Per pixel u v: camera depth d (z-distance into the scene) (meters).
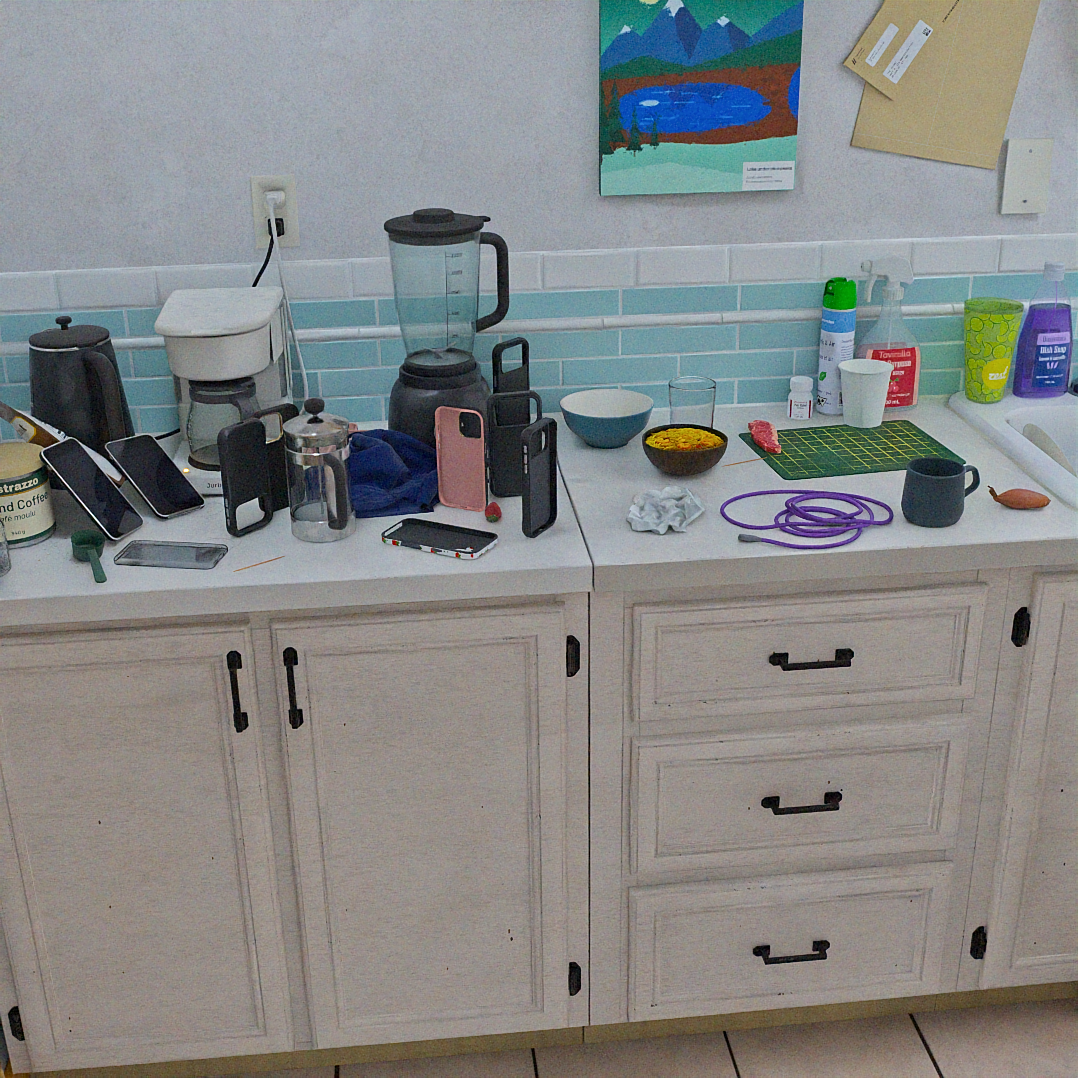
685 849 2.122
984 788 2.161
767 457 2.259
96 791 1.984
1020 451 2.223
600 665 2.007
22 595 1.834
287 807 2.041
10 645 1.878
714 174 2.331
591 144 2.312
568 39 2.245
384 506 2.069
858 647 2.027
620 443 2.303
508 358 2.425
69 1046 2.141
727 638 1.998
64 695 1.922
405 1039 2.202
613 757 2.068
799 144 2.348
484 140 2.291
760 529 1.993
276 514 2.075
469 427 2.197
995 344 2.382
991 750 2.135
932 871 2.191
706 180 2.334
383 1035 2.195
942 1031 2.372
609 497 2.118
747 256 2.401
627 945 2.203
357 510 2.065
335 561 1.919
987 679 2.086
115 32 2.169
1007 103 2.353
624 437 2.282
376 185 2.300
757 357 2.473
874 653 2.034
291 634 1.915
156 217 2.282
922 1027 2.382
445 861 2.092
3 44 2.158
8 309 2.302
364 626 1.922
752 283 2.422
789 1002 2.257
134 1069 2.281
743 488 2.143
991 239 2.436
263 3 2.176
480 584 1.891
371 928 2.124
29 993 2.094
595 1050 2.346
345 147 2.272
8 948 2.065
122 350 2.351
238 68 2.208
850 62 2.292
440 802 2.052
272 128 2.249
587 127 2.301
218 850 2.043
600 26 2.226
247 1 2.172
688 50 2.251
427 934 2.139
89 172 2.244
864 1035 2.367
